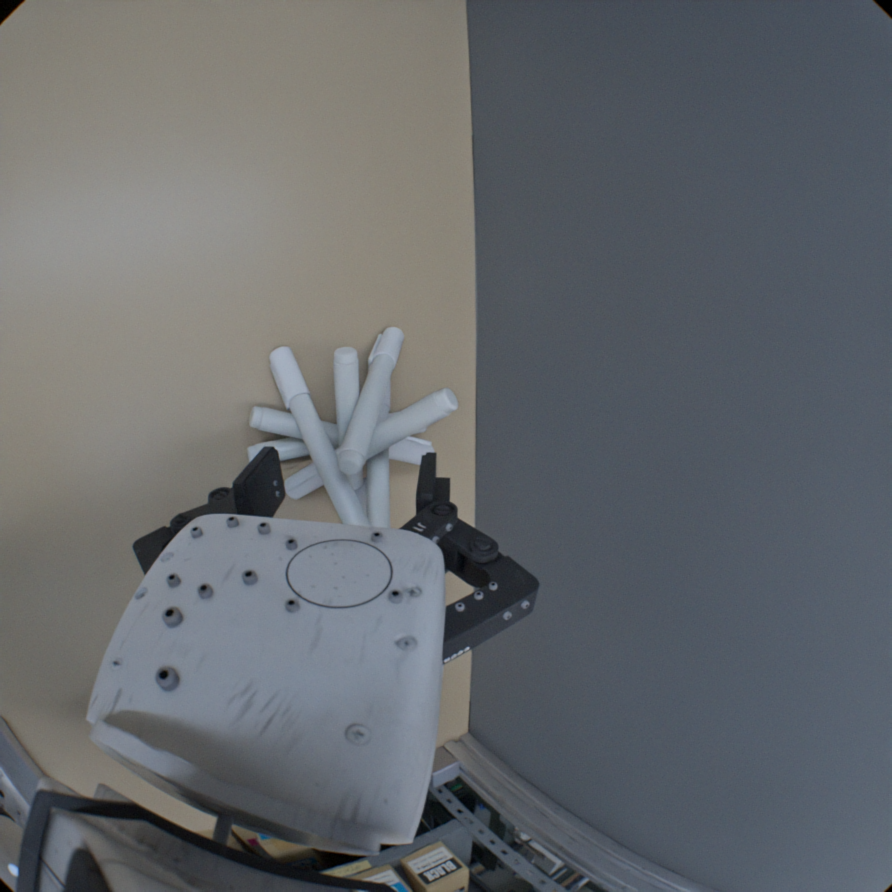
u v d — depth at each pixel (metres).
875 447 0.105
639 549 0.234
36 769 0.101
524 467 0.317
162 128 0.159
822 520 0.133
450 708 0.399
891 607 0.088
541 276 0.279
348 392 0.227
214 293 0.220
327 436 0.236
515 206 0.287
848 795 0.061
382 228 0.282
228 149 0.197
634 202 0.202
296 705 0.067
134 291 0.186
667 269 0.196
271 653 0.078
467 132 0.309
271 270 0.240
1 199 0.084
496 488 0.348
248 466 0.172
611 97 0.186
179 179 0.183
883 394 0.099
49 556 0.163
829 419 0.128
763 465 0.164
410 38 0.247
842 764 0.080
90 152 0.128
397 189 0.282
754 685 0.157
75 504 0.177
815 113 0.075
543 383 0.292
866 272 0.093
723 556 0.185
